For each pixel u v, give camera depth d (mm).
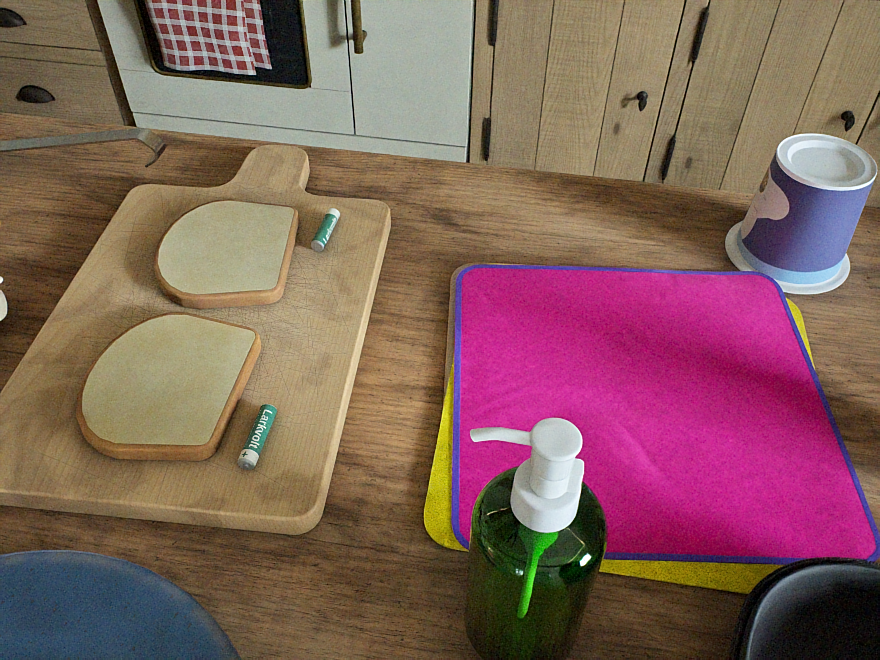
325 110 1961
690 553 440
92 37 1965
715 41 1698
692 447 491
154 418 472
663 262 621
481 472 477
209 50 1814
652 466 481
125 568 414
